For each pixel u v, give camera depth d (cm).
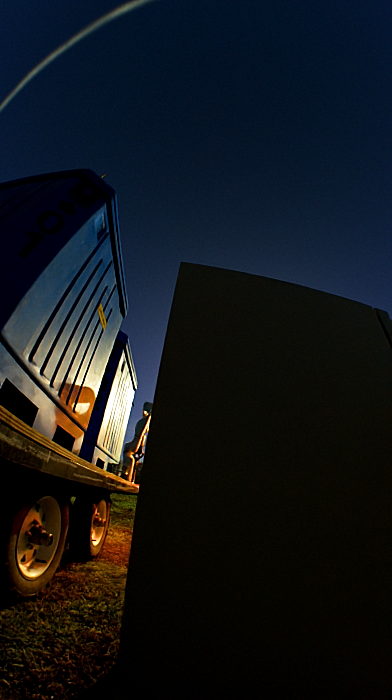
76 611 39.3
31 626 22.8
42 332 76.0
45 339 77.1
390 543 14.8
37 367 73.6
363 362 30.5
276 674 6.1
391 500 18.3
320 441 22.8
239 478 20.1
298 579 13.8
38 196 75.5
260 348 29.5
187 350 28.0
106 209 107.1
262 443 22.4
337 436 23.3
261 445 22.2
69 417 105.0
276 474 20.5
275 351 29.5
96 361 133.4
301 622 10.5
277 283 38.3
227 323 31.3
